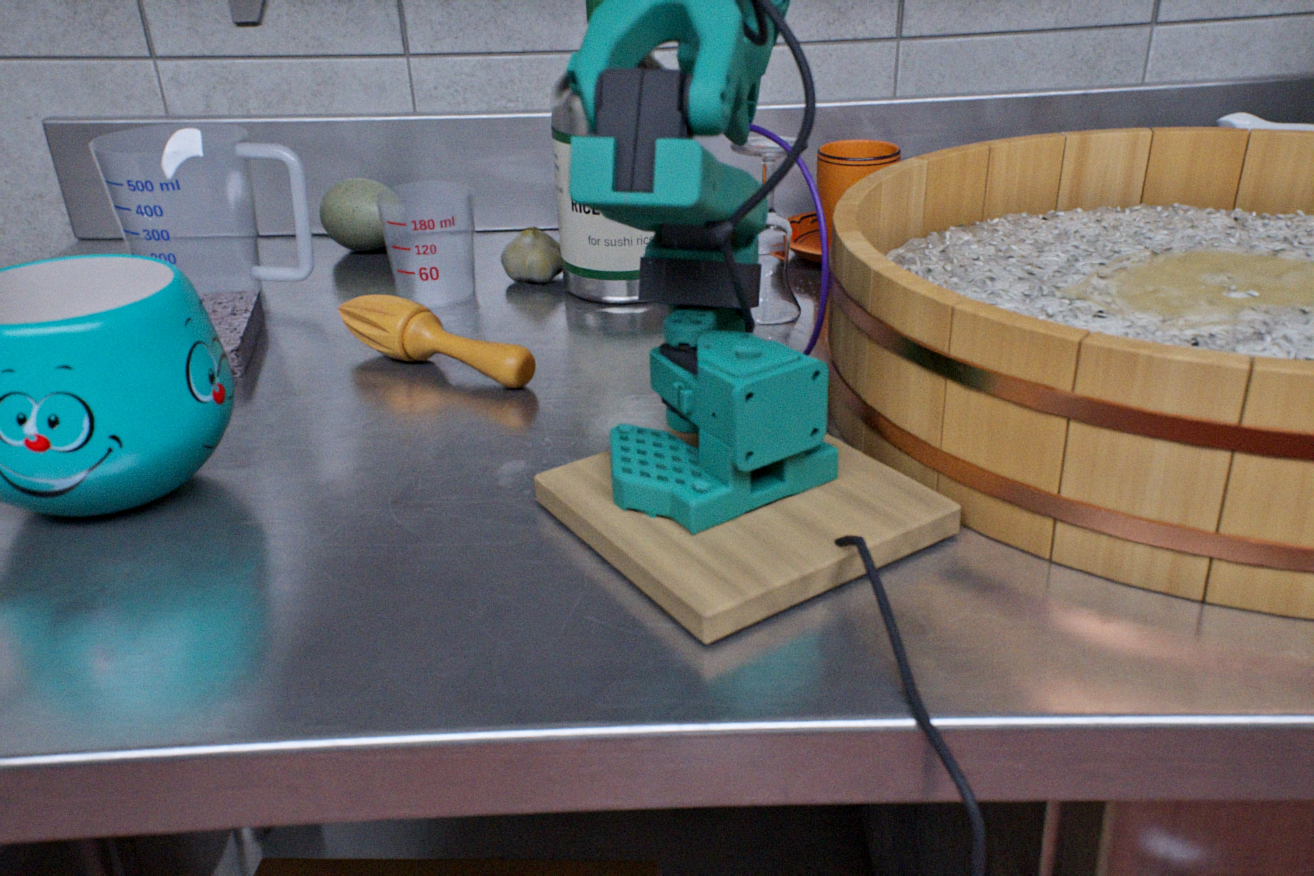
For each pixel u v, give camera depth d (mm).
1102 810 510
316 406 678
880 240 719
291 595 502
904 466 560
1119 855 508
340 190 918
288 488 589
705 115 418
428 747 419
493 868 882
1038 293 642
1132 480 471
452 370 721
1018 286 648
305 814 431
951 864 790
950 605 480
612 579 504
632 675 444
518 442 627
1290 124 889
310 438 640
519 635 470
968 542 523
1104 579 495
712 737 419
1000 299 627
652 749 421
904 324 534
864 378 580
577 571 511
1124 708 422
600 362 726
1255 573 466
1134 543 481
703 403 504
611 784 428
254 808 429
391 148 962
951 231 758
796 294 828
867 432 587
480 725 422
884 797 432
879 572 503
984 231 757
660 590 477
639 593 494
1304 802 492
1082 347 463
